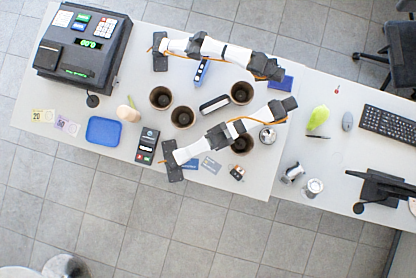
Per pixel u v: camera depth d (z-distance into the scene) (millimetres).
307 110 1901
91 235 2649
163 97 1746
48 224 2662
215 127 1403
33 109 1767
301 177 1886
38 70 1628
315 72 1909
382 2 2670
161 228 2638
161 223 2640
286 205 2622
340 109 1897
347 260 2590
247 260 2611
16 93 2715
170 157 1594
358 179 1877
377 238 2590
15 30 2740
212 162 1731
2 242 2665
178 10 2708
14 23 2743
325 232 2604
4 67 2728
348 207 1872
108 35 1607
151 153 1710
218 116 1742
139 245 2637
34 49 1783
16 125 1768
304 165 1889
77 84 1666
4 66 2728
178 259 2625
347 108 1896
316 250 2600
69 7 1662
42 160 2685
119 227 2647
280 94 1739
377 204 1868
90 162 2674
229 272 2610
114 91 1761
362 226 2598
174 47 1519
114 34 1618
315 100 1903
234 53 1344
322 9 2680
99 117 1738
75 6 1685
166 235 2635
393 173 1873
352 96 1898
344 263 2589
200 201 2640
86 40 1599
